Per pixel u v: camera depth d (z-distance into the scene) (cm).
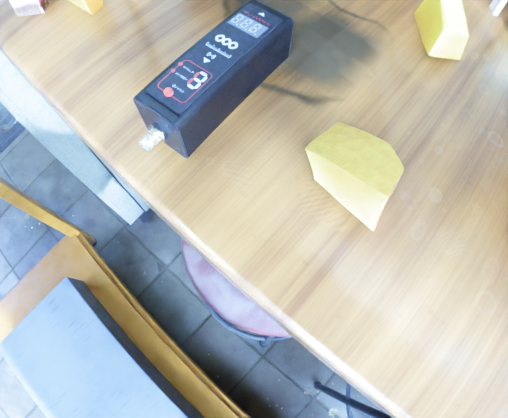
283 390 94.2
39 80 16.6
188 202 14.5
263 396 93.5
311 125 15.8
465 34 15.8
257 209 14.5
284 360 97.0
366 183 11.8
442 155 15.6
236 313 44.5
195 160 15.1
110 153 15.2
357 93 16.5
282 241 14.1
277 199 14.7
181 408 71.1
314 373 95.9
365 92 16.6
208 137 15.5
